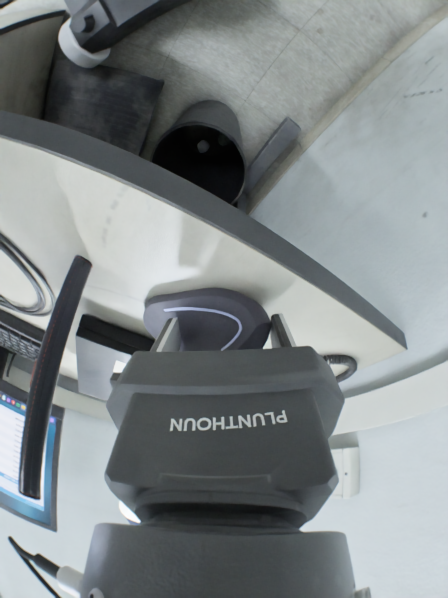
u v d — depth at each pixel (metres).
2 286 0.194
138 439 0.073
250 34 0.436
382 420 0.263
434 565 0.088
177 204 0.119
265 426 0.077
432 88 0.251
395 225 0.345
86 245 0.143
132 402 0.088
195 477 0.059
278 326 0.154
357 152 0.468
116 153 0.108
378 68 0.406
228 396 0.090
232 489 0.052
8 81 0.248
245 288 0.174
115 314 0.222
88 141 0.100
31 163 0.086
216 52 0.490
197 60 0.512
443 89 0.223
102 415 0.622
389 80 0.376
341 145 0.529
